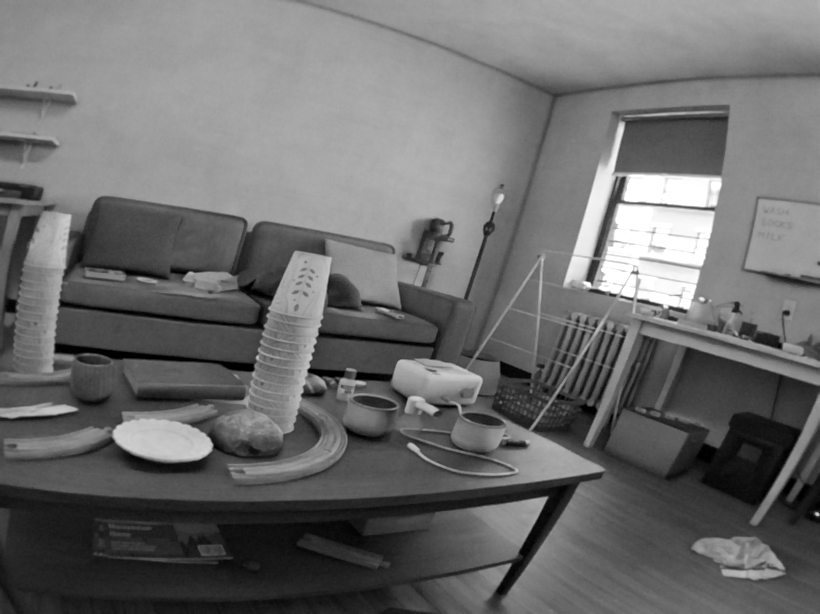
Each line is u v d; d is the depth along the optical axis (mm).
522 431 1026
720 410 2140
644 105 2732
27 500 427
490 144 3300
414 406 811
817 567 1012
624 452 2008
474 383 1119
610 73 2721
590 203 3080
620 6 1800
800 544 1199
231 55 2321
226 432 637
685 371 2354
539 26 2284
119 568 570
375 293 2589
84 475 463
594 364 2630
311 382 996
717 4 1459
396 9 2370
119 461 525
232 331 1983
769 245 2036
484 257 3548
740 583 967
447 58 2939
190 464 578
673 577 1021
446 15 2366
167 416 686
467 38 2672
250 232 2601
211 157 2497
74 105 2000
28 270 656
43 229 653
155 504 472
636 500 1565
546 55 2694
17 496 386
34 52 1724
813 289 1826
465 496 691
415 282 3347
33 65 1760
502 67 3078
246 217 2705
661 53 2202
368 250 2714
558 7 1991
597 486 1665
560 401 2243
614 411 2486
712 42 1855
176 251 2307
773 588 917
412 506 705
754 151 2107
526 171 3506
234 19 2229
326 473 654
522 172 3492
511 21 2295
